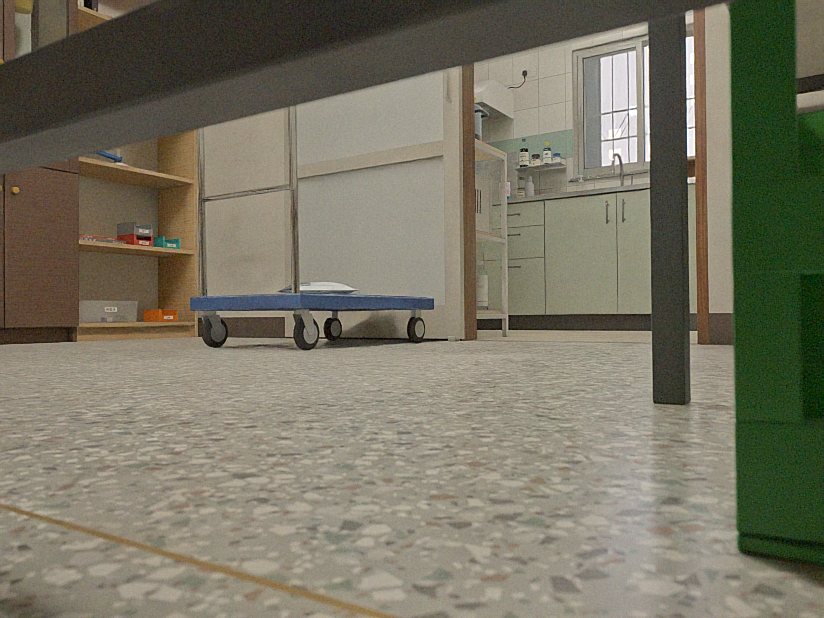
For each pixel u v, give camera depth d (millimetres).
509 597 233
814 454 260
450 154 2577
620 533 300
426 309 2481
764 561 265
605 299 3988
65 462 459
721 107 2094
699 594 234
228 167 3317
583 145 4696
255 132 3216
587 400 764
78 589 243
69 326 2803
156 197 3563
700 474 409
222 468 436
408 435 550
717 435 539
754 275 272
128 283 3417
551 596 233
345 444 513
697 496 360
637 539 292
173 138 3500
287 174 3043
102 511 341
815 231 261
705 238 2115
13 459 471
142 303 3483
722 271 2089
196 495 370
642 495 362
